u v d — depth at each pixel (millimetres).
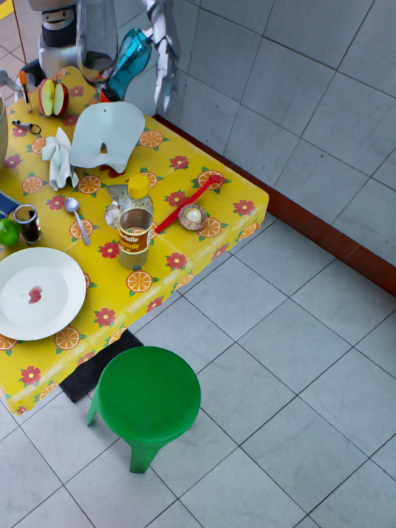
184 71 1373
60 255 629
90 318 600
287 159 1273
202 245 613
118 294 607
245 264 1419
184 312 1389
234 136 1383
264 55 1114
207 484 1175
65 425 1314
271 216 1471
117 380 873
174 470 1205
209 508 1150
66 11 772
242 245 1447
